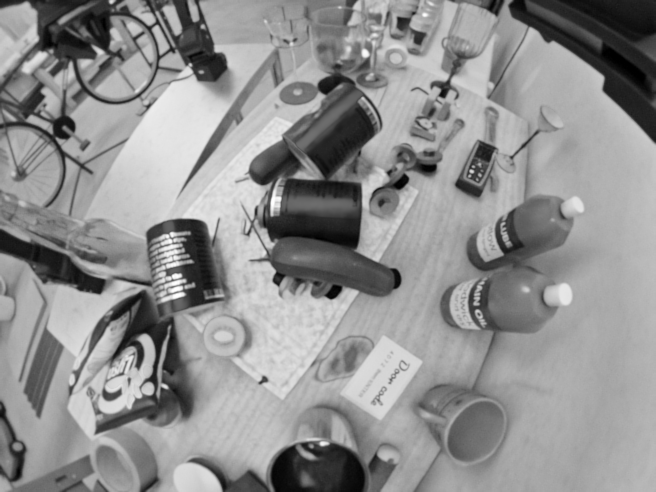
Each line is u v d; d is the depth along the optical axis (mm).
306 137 254
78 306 408
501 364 239
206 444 235
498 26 1248
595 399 100
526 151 401
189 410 252
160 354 233
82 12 127
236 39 2095
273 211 255
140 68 2050
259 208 299
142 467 188
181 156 548
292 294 301
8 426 666
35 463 612
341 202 253
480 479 149
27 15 1413
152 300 304
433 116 423
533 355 196
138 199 507
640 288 102
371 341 289
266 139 396
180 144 563
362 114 258
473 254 308
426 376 271
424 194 361
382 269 250
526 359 203
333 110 254
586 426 93
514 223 221
